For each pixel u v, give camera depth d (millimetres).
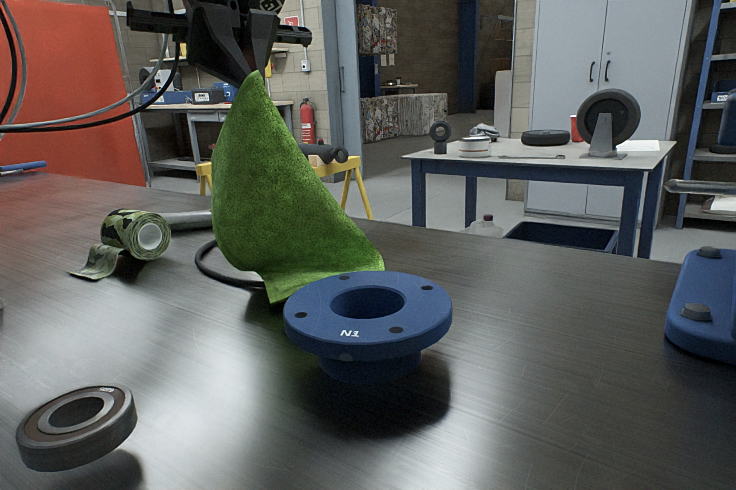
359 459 258
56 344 395
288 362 351
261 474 252
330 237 460
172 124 6995
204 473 255
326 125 5407
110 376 346
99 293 489
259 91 426
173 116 6937
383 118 9151
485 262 517
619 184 1635
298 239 456
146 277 524
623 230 1658
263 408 303
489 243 574
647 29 3142
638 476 241
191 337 393
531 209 3880
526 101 4115
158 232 583
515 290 447
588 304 415
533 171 1783
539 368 329
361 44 8320
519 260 518
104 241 572
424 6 12269
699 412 283
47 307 464
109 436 250
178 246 622
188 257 580
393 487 240
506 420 282
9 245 661
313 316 323
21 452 245
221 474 254
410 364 328
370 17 8347
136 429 291
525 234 2290
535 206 3855
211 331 401
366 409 297
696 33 3375
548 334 371
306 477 249
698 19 3350
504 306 418
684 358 334
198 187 5720
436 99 9837
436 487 239
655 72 3179
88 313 447
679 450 256
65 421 270
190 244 627
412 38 12039
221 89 5558
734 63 3308
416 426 280
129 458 269
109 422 251
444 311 321
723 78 3360
